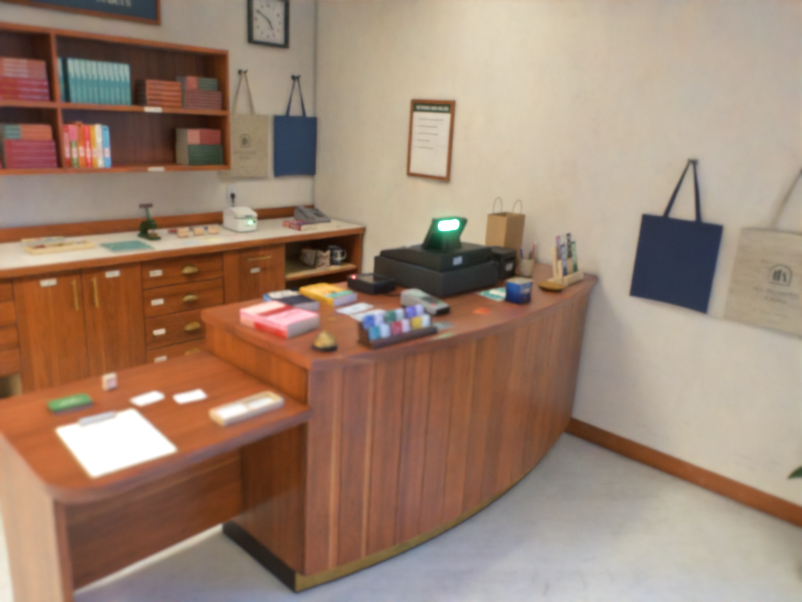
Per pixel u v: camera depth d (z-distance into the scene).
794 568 2.551
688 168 2.896
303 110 4.451
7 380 3.189
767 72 2.622
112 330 3.281
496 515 2.784
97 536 2.011
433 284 2.695
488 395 2.522
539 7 3.260
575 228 3.329
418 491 2.385
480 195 3.707
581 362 3.437
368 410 2.142
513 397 2.670
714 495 3.034
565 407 3.276
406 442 2.280
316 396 2.022
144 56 3.616
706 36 2.754
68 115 3.400
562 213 3.366
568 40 3.184
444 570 2.427
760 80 2.643
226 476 2.332
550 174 3.376
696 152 2.861
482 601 2.282
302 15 4.318
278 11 4.171
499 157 3.575
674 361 3.089
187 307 3.565
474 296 2.749
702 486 3.090
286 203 4.583
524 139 3.448
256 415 1.922
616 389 3.323
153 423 1.839
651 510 2.885
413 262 2.780
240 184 4.272
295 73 4.385
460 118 3.713
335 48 4.323
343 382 2.061
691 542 2.676
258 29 4.096
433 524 2.491
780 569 2.541
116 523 2.049
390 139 4.118
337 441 2.110
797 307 2.653
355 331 2.223
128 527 2.084
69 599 1.683
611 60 3.053
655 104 2.948
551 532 2.690
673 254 2.961
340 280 4.642
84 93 3.237
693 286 2.927
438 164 3.872
